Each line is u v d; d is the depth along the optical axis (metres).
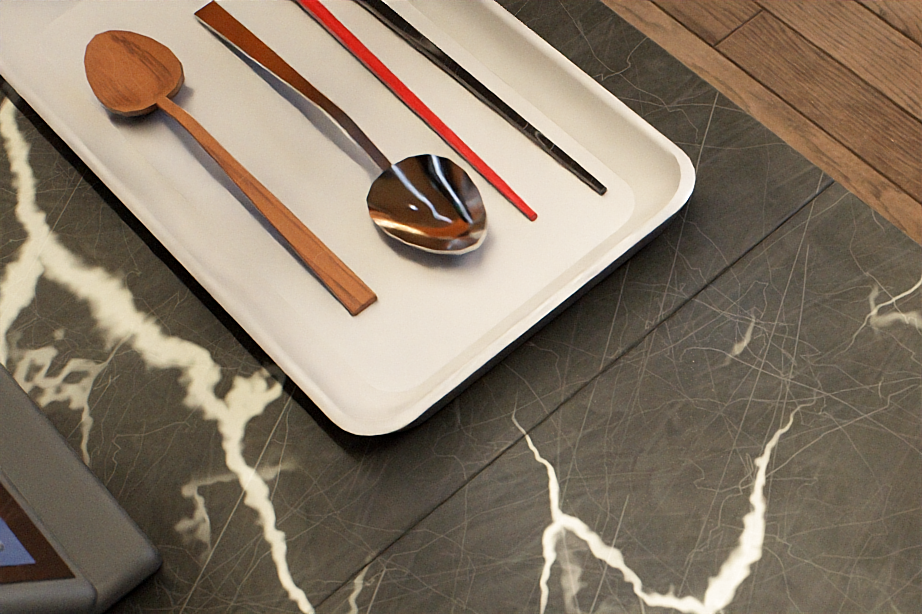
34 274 0.542
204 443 0.504
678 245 0.533
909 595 0.466
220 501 0.493
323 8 0.581
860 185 1.682
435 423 0.503
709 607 0.467
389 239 0.533
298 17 0.588
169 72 0.568
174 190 0.549
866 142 1.711
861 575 0.470
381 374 0.507
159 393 0.515
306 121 0.562
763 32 1.799
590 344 0.515
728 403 0.501
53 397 0.516
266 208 0.527
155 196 0.543
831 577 0.470
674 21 1.815
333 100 0.566
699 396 0.503
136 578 0.469
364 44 0.579
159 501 0.494
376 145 0.554
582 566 0.476
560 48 0.581
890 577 0.469
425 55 0.575
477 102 0.562
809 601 0.466
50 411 0.513
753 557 0.474
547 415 0.504
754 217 0.537
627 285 0.526
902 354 0.507
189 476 0.498
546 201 0.538
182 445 0.504
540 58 0.557
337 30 0.575
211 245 0.533
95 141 0.556
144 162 0.556
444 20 0.581
